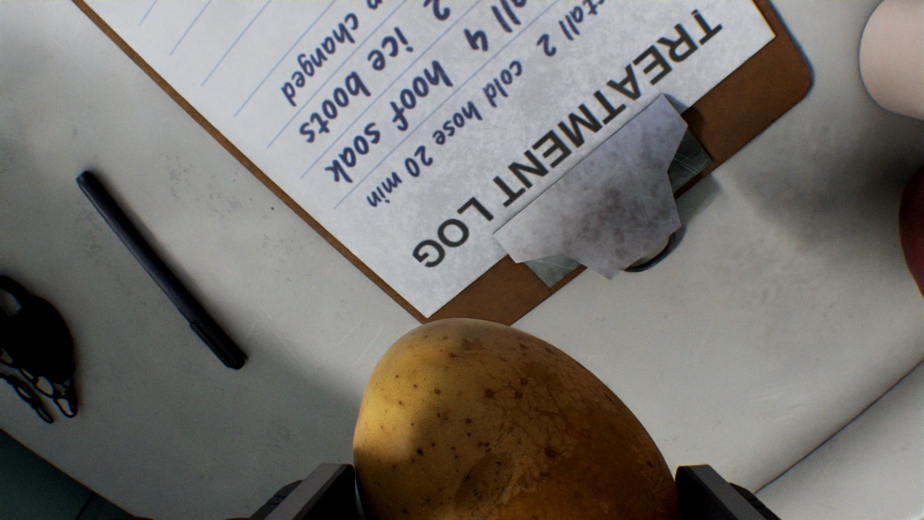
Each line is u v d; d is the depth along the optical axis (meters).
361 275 0.284
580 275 0.281
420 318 0.290
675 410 0.322
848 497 0.295
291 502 0.098
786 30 0.221
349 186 0.256
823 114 0.238
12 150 0.254
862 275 0.277
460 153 0.248
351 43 0.226
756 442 0.336
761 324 0.293
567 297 0.287
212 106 0.239
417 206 0.260
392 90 0.235
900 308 0.287
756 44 0.220
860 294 0.283
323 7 0.219
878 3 0.212
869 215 0.261
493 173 0.251
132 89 0.240
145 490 0.380
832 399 0.319
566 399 0.109
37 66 0.233
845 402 0.321
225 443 0.347
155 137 0.251
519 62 0.228
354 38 0.225
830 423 0.329
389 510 0.110
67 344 0.307
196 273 0.286
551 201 0.252
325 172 0.253
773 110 0.235
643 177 0.240
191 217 0.271
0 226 0.276
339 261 0.281
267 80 0.233
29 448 0.372
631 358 0.304
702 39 0.221
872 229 0.264
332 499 0.108
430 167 0.251
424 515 0.104
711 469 0.113
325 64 0.230
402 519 0.107
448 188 0.255
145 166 0.258
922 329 0.294
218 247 0.279
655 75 0.229
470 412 0.107
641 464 0.104
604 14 0.218
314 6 0.219
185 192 0.265
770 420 0.327
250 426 0.338
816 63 0.227
